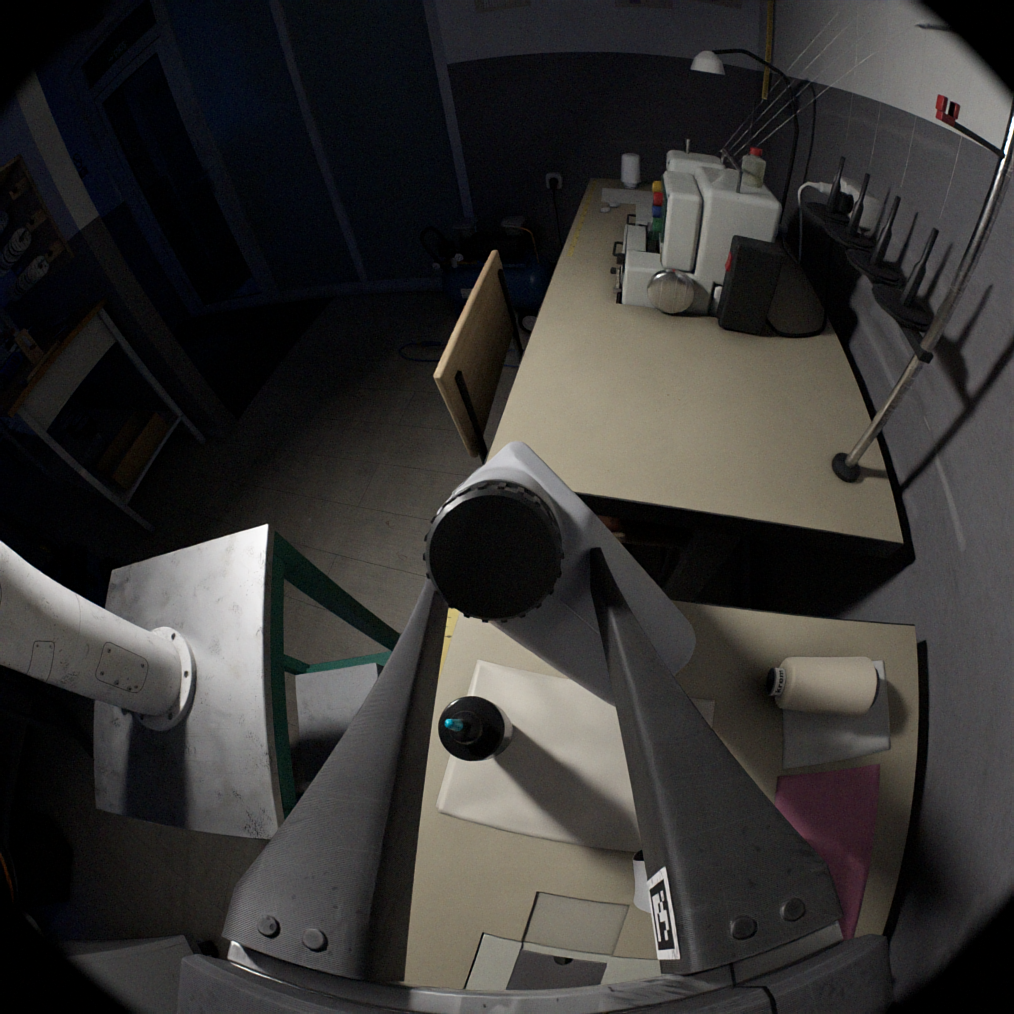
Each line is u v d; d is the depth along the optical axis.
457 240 1.900
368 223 1.881
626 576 0.158
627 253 0.647
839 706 0.275
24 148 0.399
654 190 0.582
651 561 1.219
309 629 1.211
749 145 1.118
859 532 0.405
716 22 0.734
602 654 0.165
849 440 0.476
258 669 0.363
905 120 0.282
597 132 1.280
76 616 0.234
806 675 0.294
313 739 0.740
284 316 2.315
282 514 1.465
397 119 1.367
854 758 0.277
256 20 0.845
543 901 0.261
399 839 0.067
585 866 0.274
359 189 1.707
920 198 0.323
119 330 1.201
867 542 0.404
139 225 1.885
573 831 0.294
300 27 0.924
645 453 0.500
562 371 0.593
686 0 0.693
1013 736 0.154
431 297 2.145
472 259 1.624
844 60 0.360
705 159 0.547
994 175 0.112
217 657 0.372
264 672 0.364
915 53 0.175
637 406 0.542
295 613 1.244
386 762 0.077
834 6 0.281
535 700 0.364
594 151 1.356
